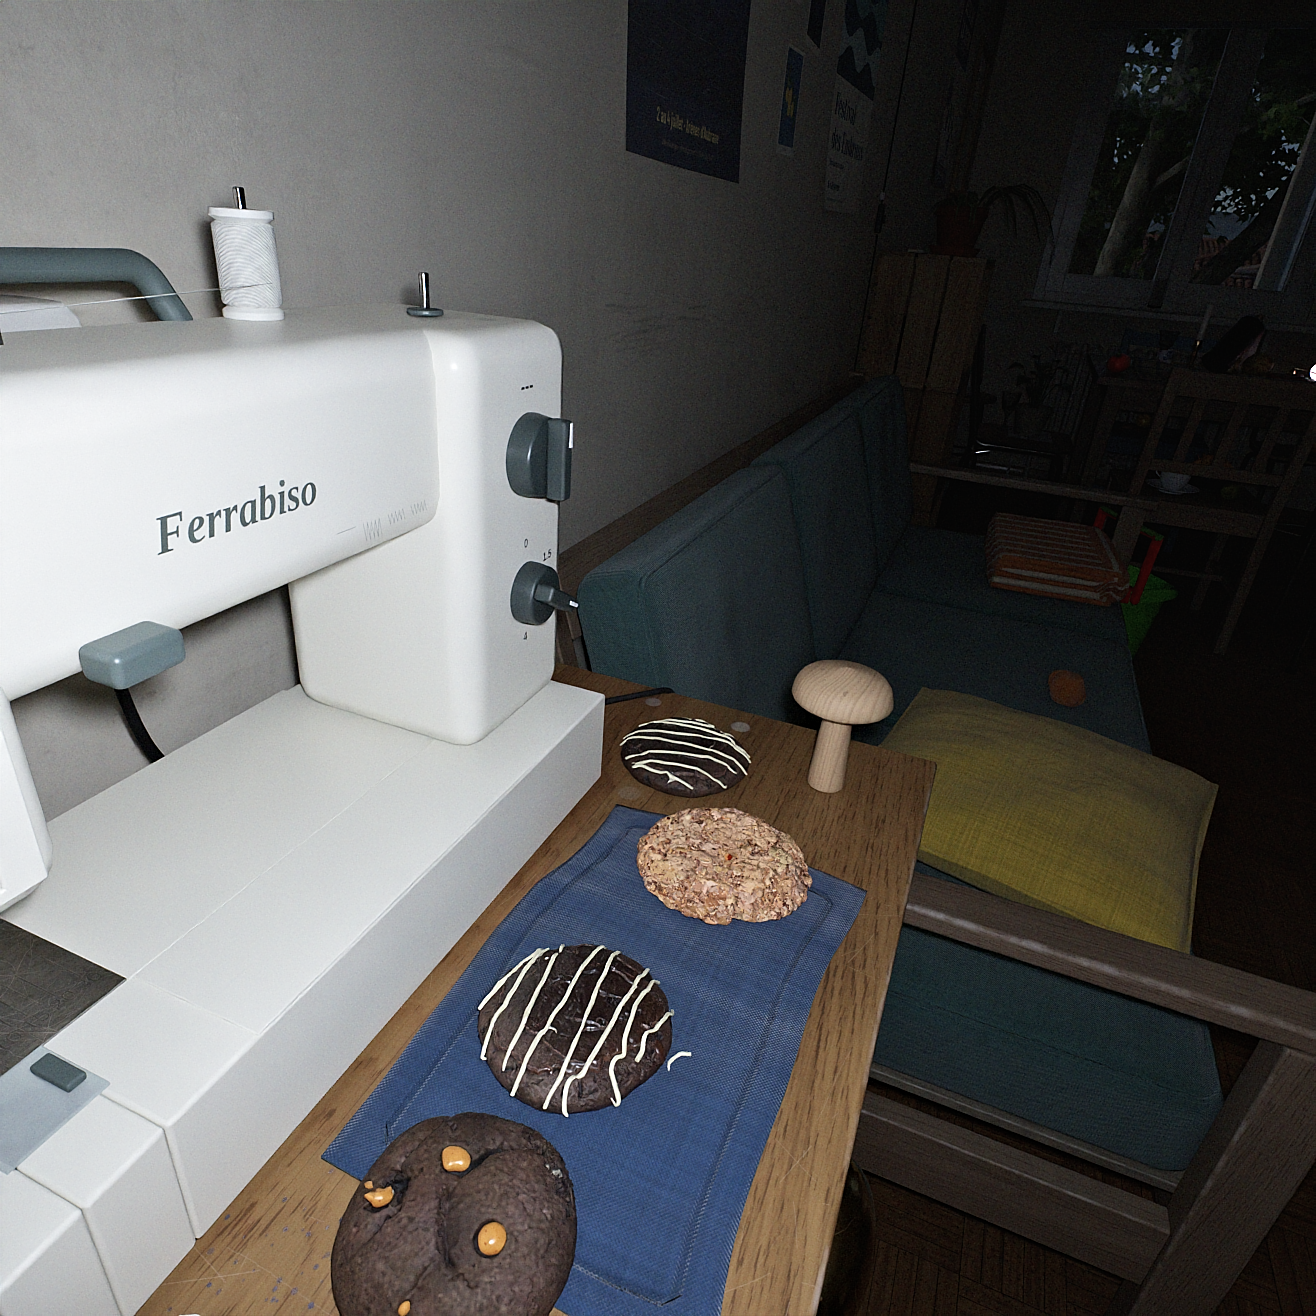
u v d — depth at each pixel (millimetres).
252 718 487
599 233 932
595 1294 300
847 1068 391
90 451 245
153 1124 274
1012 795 1030
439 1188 303
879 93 2010
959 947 959
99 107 430
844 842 538
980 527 3871
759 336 1577
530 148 778
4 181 399
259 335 330
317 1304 293
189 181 483
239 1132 308
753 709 1111
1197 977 732
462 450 397
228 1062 295
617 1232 319
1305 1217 1132
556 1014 382
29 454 230
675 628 891
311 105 547
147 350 282
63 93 413
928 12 2322
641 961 437
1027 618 1882
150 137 457
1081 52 3944
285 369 308
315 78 545
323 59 547
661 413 1222
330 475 336
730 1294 305
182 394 271
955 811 1021
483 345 391
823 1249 320
